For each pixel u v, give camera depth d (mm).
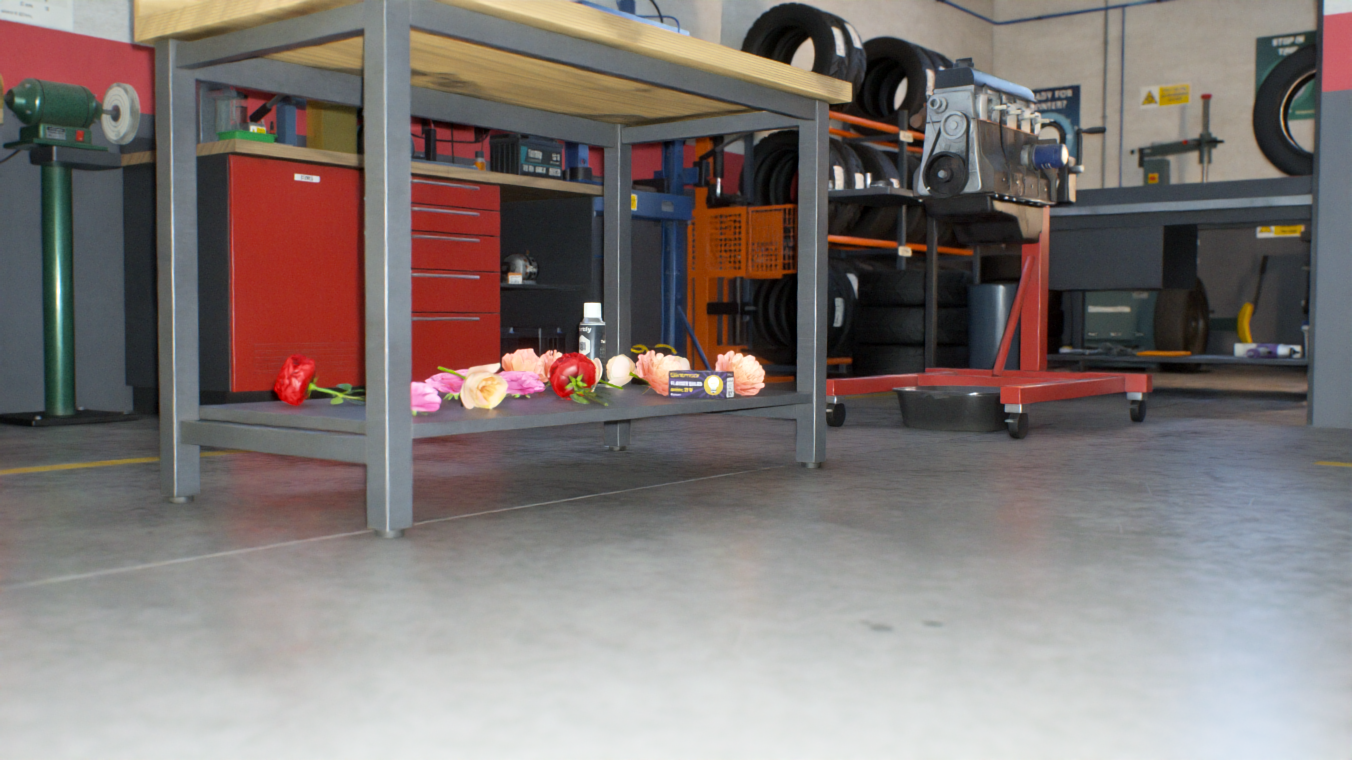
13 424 3968
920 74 7894
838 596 1550
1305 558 1815
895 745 1007
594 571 1697
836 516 2185
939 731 1042
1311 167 5741
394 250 1929
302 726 1047
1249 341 8560
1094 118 9735
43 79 4330
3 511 2197
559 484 2592
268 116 5020
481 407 2351
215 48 2186
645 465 2938
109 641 1319
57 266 4063
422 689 1153
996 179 3889
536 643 1319
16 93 3957
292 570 1695
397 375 1941
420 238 4772
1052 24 9911
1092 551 1863
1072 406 5060
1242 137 9095
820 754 985
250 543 1896
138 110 4197
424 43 2289
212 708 1094
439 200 4839
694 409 2537
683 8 7063
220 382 4217
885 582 1635
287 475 2720
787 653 1284
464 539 1939
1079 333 6738
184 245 2287
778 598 1538
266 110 4510
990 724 1060
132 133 4214
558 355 2781
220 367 4214
